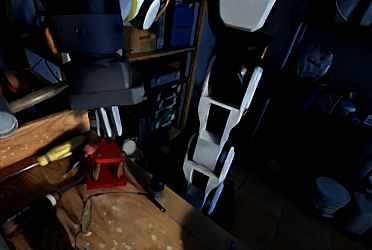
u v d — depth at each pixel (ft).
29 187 1.167
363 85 5.125
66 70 0.864
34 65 3.451
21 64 3.146
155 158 5.443
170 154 5.666
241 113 2.176
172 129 5.470
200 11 3.881
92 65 0.858
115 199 1.189
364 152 5.380
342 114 4.517
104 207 1.138
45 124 1.343
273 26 1.604
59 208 1.093
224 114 2.412
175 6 3.474
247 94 2.104
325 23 4.050
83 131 1.620
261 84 6.632
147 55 3.197
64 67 0.858
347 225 4.457
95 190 1.217
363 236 4.457
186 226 1.121
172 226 1.108
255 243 3.950
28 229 0.984
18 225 0.919
